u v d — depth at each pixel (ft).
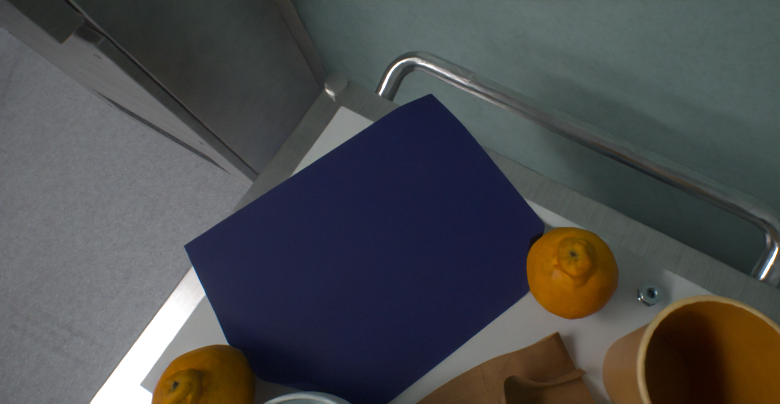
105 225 4.566
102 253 4.459
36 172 4.831
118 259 4.428
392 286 1.389
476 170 1.514
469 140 1.558
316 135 1.599
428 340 1.327
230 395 1.141
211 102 2.904
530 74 2.249
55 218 4.623
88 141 4.936
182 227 4.513
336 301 1.382
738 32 1.486
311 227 1.472
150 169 4.770
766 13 1.386
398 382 1.289
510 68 2.293
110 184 4.731
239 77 3.022
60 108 5.115
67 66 3.561
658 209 2.713
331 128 1.604
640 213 2.871
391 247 1.434
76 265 4.428
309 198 1.509
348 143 1.576
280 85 3.433
